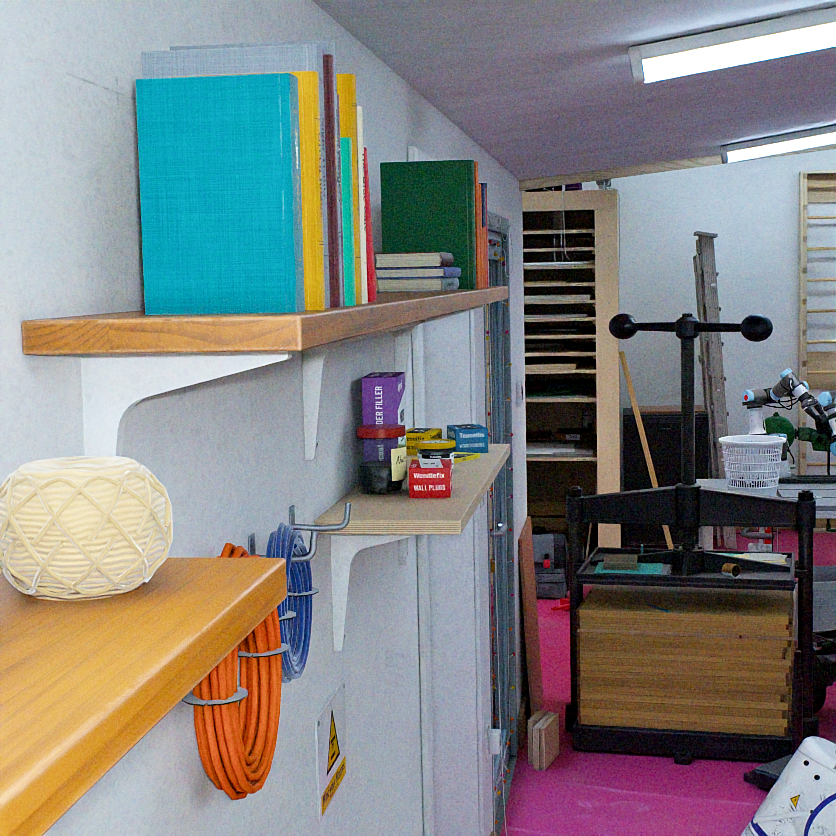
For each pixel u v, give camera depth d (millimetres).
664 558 5644
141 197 1071
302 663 1641
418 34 2358
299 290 1071
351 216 1259
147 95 1062
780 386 6821
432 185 2357
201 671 605
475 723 4058
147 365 1114
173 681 568
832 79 4159
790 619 5295
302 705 1878
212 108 1057
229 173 1060
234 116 1055
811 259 9896
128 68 1236
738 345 10018
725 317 10011
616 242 8236
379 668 2468
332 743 2051
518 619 5685
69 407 1098
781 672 5323
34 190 1036
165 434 1327
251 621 687
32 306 1030
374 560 2428
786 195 9876
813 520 5474
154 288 1076
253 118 1054
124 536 656
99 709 496
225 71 1163
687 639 5397
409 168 2359
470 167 2347
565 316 8439
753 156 5954
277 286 1064
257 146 1055
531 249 8307
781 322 9965
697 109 4339
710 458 9787
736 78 3727
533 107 3592
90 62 1148
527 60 2828
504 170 5201
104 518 650
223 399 1520
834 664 5597
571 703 5790
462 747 4070
